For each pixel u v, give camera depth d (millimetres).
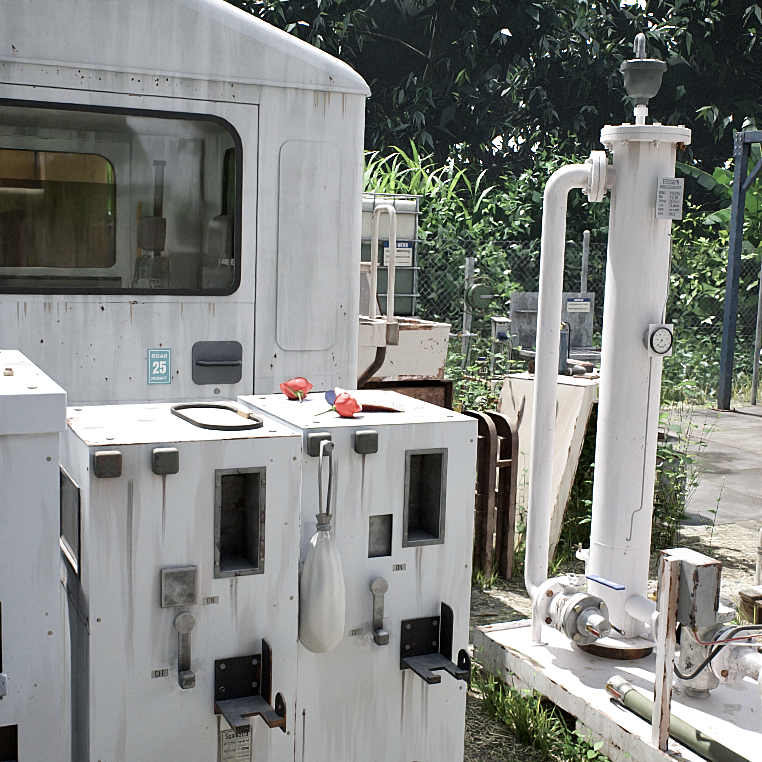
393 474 2480
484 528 5780
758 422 11319
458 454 2545
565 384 6220
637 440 4136
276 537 2293
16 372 2129
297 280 4102
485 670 4165
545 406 4219
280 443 2269
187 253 6104
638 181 4019
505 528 5836
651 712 3633
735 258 11830
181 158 6022
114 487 2135
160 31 3780
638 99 4146
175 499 2190
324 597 2340
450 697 2624
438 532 2557
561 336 6556
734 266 11839
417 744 2602
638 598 4181
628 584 4207
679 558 3381
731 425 11071
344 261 4178
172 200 6031
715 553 6417
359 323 4545
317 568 2345
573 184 4119
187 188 6057
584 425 6179
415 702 2584
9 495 1898
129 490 2149
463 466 2555
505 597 5500
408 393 5451
